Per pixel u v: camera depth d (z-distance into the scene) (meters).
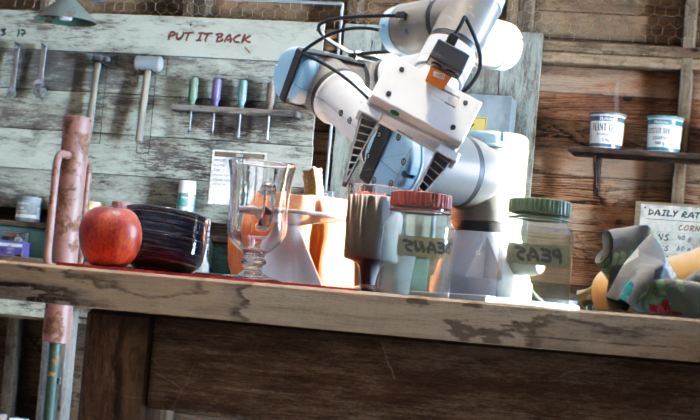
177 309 1.871
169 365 1.946
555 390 1.844
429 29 2.221
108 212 2.012
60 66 7.019
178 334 1.947
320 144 6.851
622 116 6.374
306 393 1.907
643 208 6.438
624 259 1.907
